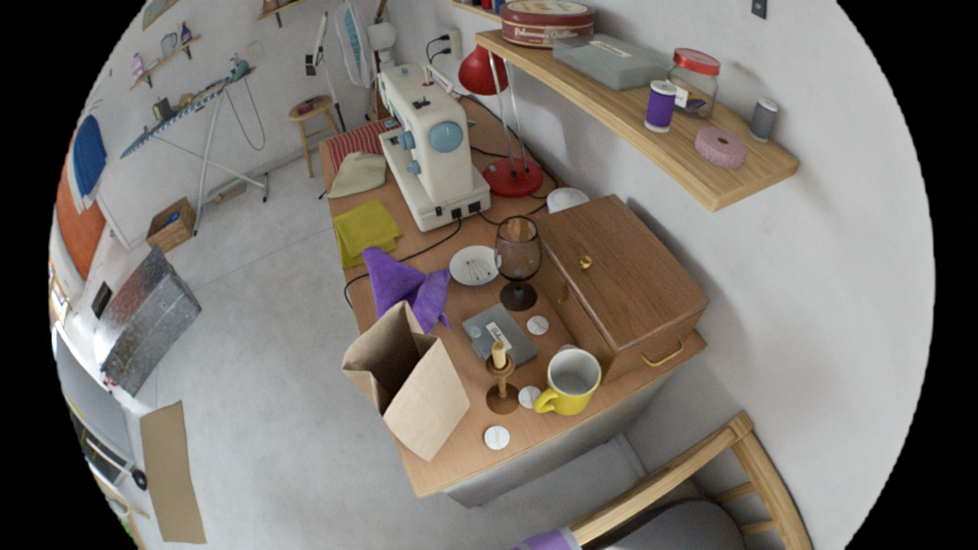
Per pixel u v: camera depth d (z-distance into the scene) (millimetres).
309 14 1865
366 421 1370
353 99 2490
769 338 508
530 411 624
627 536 600
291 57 2032
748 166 341
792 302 443
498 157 1075
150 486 1061
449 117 700
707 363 690
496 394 634
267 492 1169
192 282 1891
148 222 2186
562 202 831
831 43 206
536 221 707
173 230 2032
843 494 325
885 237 246
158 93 1592
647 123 384
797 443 469
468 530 1106
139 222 2125
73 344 1587
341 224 924
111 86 1152
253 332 1646
